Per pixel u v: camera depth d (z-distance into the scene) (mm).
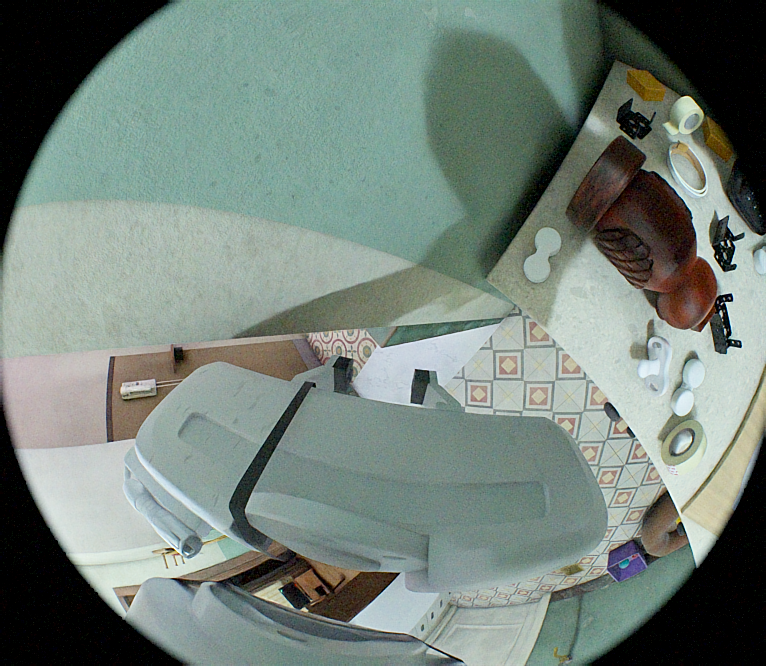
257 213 65
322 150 62
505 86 69
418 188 104
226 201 54
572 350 168
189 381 80
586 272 154
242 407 76
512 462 65
